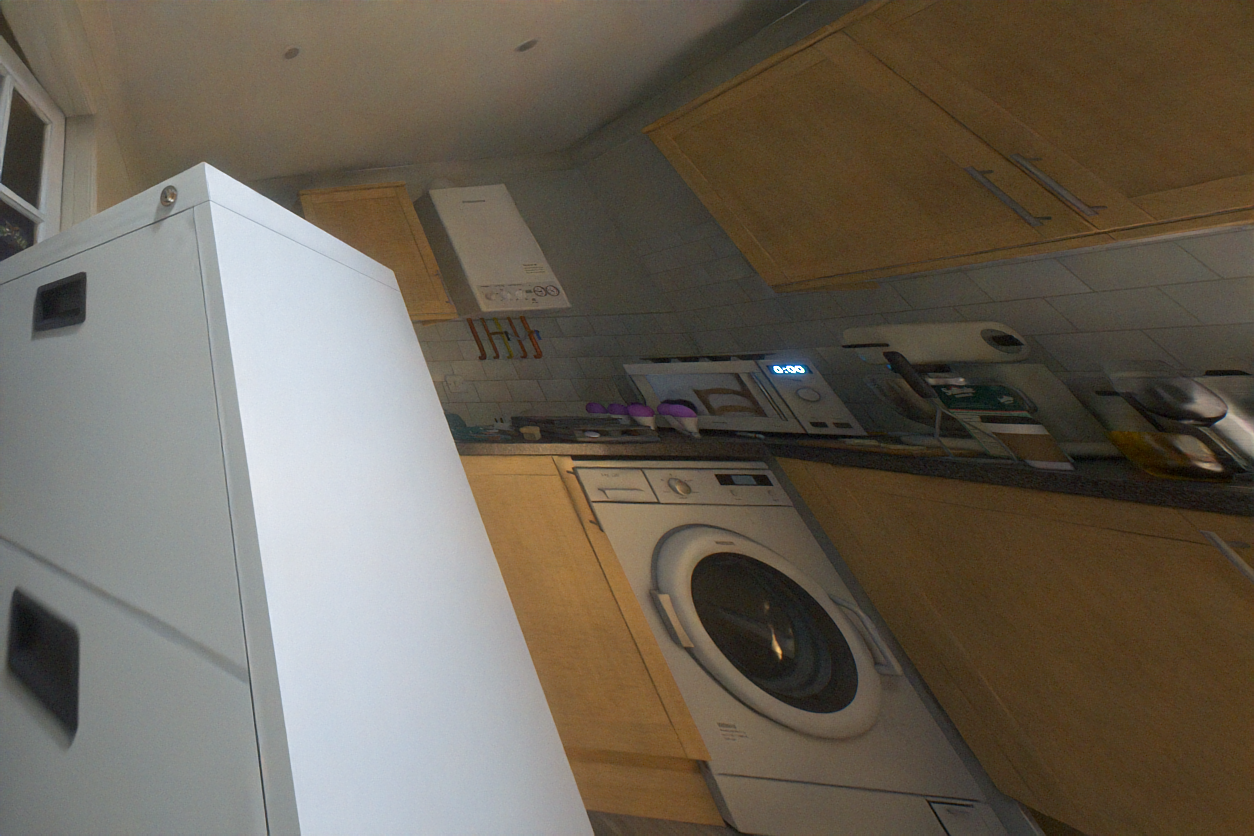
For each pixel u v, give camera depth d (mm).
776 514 1250
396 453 425
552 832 362
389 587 315
